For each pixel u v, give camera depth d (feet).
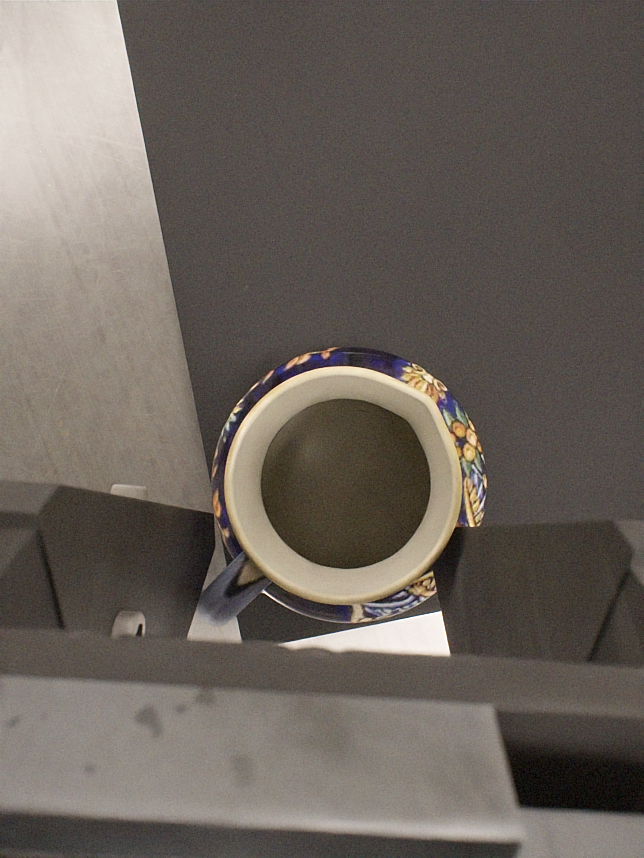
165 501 0.784
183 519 0.372
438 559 0.468
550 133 0.775
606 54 0.779
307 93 0.798
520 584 0.278
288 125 0.796
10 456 0.800
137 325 0.804
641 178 0.764
